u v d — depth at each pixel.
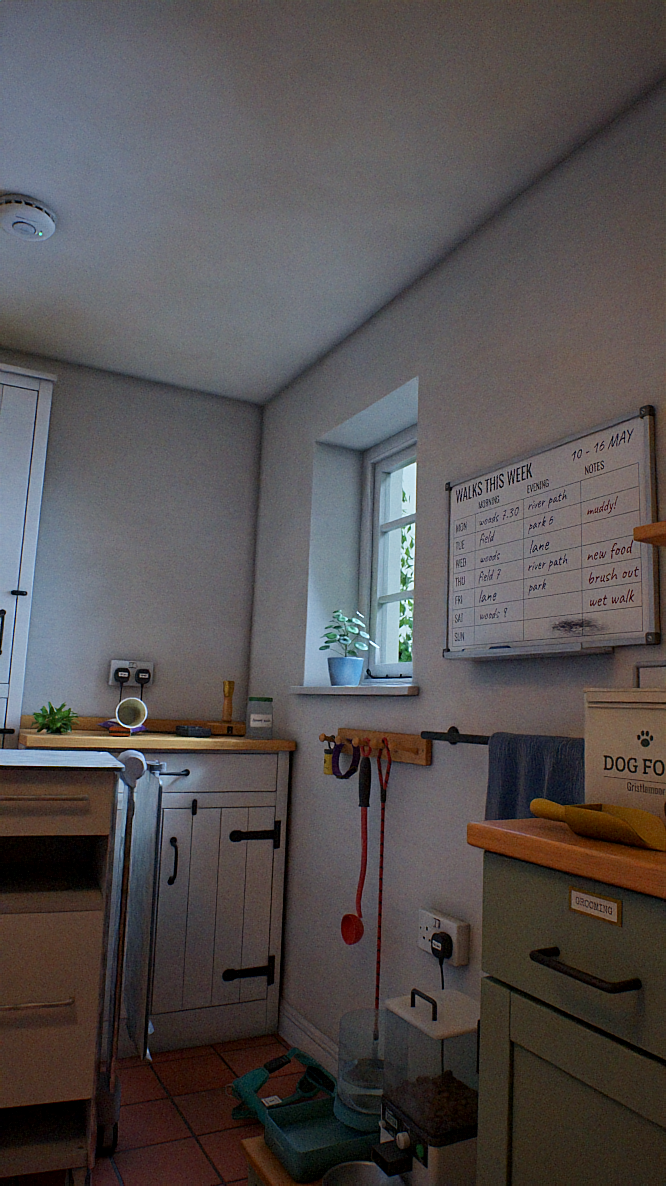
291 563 2.672
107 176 1.735
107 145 1.634
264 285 2.181
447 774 1.771
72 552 2.667
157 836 1.629
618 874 0.748
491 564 1.692
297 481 2.700
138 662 2.693
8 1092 1.446
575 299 1.554
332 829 2.222
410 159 1.646
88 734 2.337
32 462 2.378
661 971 0.711
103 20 1.318
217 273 2.127
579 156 1.582
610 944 0.767
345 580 2.605
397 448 2.489
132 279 2.172
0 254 2.062
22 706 2.534
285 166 1.684
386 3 1.267
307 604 2.530
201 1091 1.977
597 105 1.467
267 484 2.948
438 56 1.372
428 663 1.885
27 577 2.333
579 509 1.473
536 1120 0.834
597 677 1.405
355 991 2.020
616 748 0.957
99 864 1.702
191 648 2.825
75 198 1.817
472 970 1.620
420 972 1.779
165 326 2.445
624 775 0.942
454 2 1.259
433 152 1.621
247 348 2.580
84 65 1.418
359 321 2.368
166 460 2.863
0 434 2.343
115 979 1.684
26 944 1.492
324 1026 2.143
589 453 1.464
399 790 1.938
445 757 1.784
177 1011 2.226
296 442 2.743
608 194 1.498
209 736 2.479
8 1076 1.450
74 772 1.566
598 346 1.485
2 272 2.152
